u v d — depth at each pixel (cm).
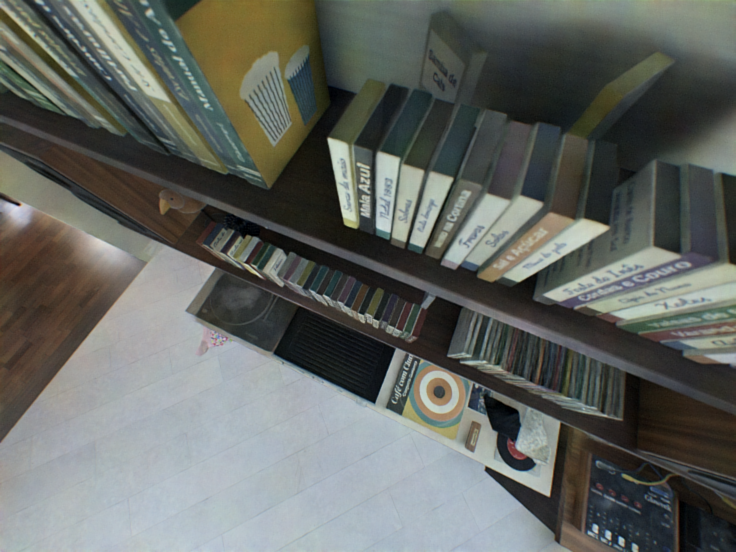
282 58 23.3
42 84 27.8
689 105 23.7
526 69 26.2
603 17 21.2
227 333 123.6
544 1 21.8
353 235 26.3
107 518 156.2
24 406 179.9
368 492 159.1
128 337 196.6
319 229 26.6
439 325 65.2
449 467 163.2
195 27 16.0
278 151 27.6
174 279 213.9
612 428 56.4
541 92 27.4
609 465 99.6
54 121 33.2
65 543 152.2
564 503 99.5
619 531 92.3
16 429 174.6
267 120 24.5
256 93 22.1
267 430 172.3
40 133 33.8
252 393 180.8
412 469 163.1
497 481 145.5
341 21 29.3
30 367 189.5
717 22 19.2
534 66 25.8
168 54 17.1
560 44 23.7
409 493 158.6
